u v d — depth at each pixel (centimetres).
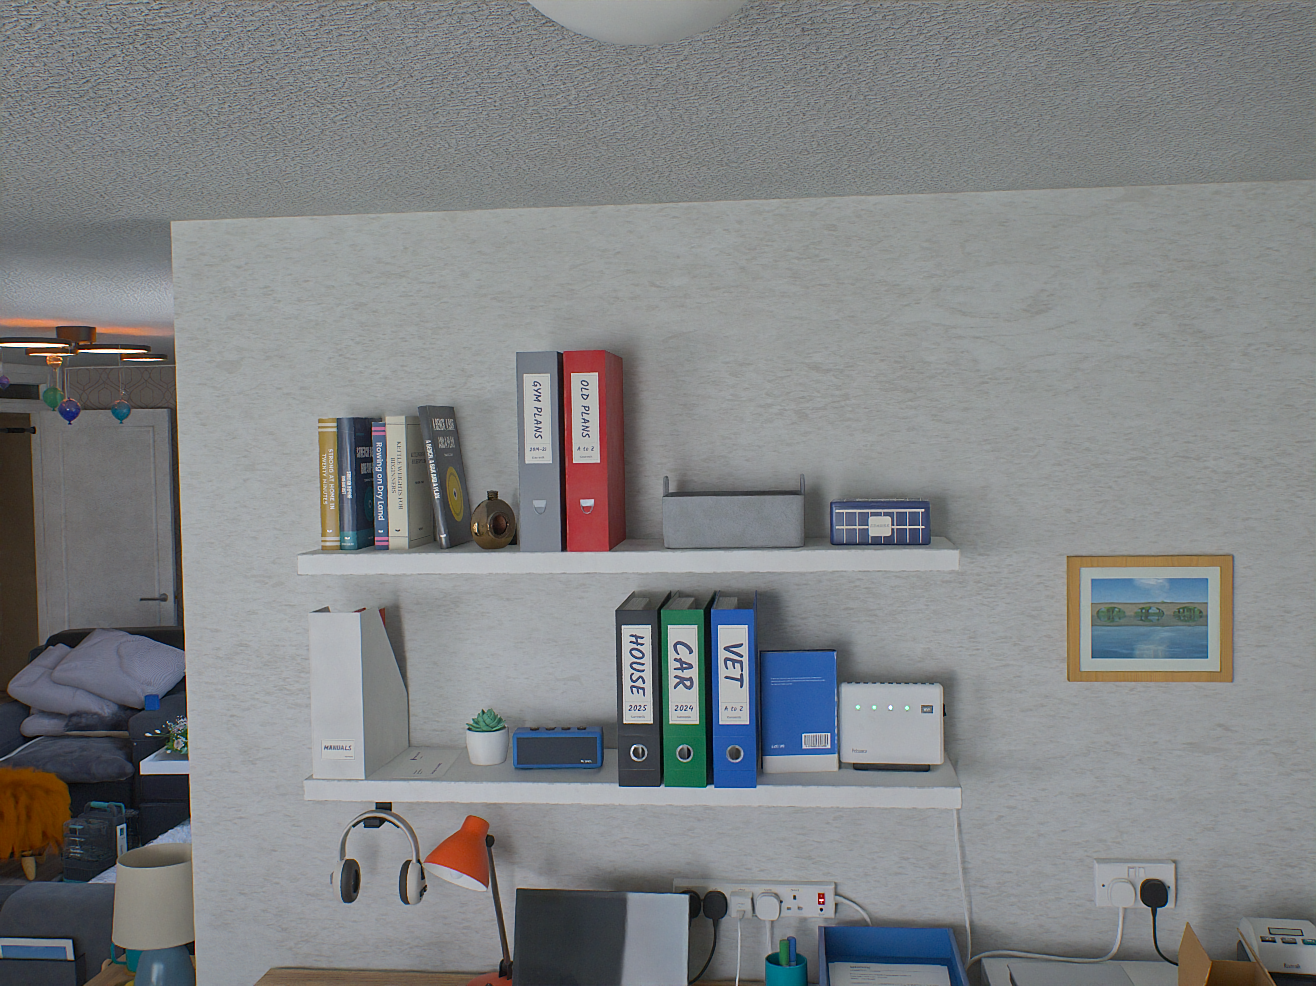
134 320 504.4
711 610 237.7
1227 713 257.3
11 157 211.0
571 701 271.1
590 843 272.0
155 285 390.6
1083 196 255.9
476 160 219.7
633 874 271.4
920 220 259.4
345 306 272.5
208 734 279.8
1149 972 253.6
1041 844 262.2
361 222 271.4
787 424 263.9
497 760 258.3
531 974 249.9
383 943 277.8
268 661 277.7
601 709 270.5
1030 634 260.6
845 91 178.8
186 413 277.2
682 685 238.9
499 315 269.2
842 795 239.0
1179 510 256.6
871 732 250.1
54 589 801.8
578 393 240.6
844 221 260.9
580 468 241.2
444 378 271.0
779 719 248.3
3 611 990.5
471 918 275.5
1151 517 257.2
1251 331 253.7
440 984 268.7
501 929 263.4
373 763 254.0
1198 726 258.0
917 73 170.3
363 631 249.6
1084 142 214.1
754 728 237.9
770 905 262.9
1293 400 253.4
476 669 273.0
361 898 277.8
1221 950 259.4
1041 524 259.5
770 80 172.5
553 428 241.3
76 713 622.9
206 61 159.1
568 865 272.7
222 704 279.2
